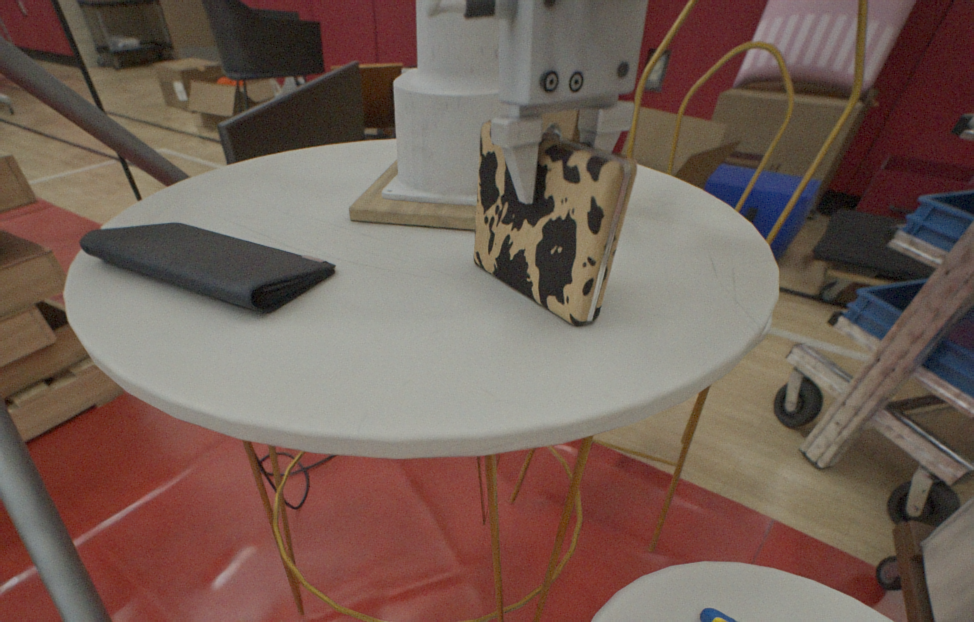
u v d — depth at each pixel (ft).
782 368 5.095
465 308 1.124
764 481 4.052
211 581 3.483
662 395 0.916
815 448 4.085
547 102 0.834
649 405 0.914
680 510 3.856
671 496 3.278
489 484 1.354
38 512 1.104
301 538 3.723
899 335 3.334
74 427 4.612
